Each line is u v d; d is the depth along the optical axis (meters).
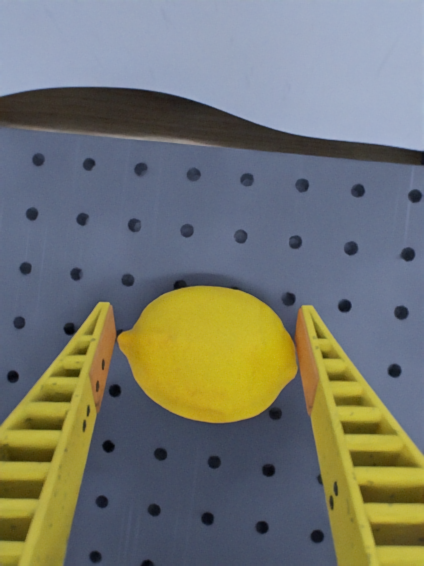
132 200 0.225
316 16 0.126
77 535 0.225
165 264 0.223
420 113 0.177
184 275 0.222
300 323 0.181
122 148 0.225
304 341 0.173
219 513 0.220
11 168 0.230
